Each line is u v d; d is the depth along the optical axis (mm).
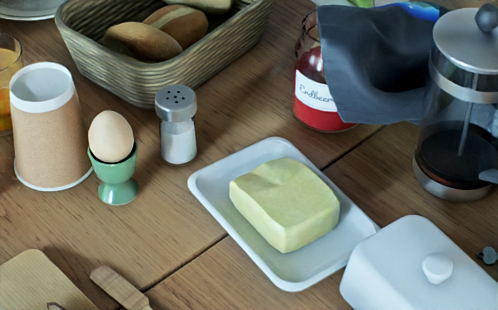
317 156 1012
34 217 950
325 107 1008
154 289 885
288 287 870
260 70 1116
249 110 1065
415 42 1017
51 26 1183
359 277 842
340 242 917
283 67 1120
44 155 947
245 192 919
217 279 893
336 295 879
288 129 1043
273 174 938
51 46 1153
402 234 856
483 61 840
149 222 945
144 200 967
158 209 958
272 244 909
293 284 871
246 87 1094
